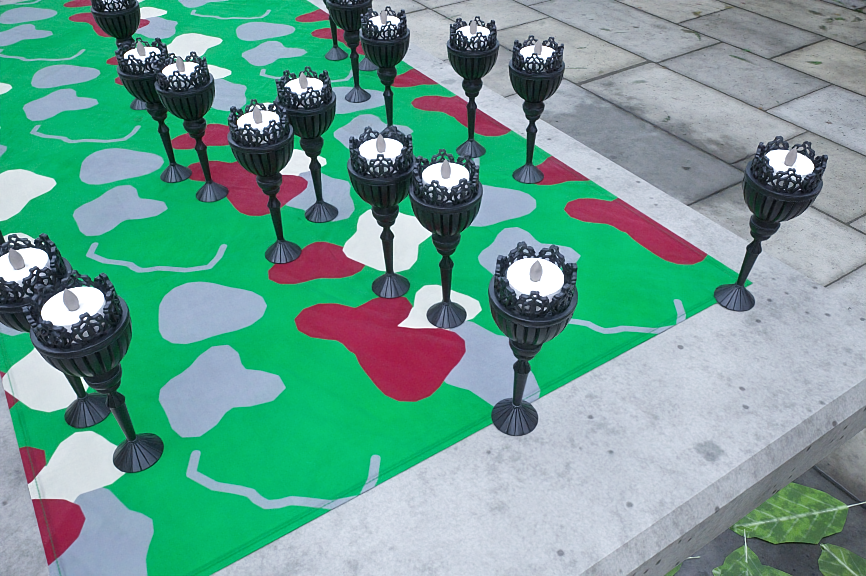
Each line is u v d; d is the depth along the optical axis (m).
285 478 0.489
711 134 2.516
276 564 0.442
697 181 2.280
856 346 0.579
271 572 0.438
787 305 0.618
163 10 1.214
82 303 0.423
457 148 0.830
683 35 3.227
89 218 0.735
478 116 0.897
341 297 0.634
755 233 0.571
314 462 0.499
